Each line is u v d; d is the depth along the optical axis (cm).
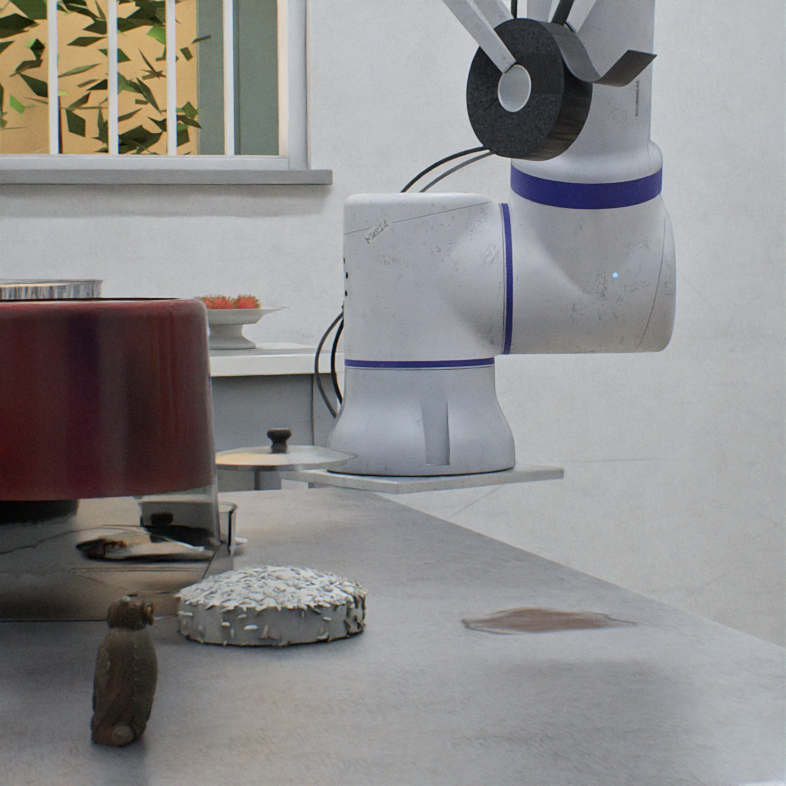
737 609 421.1
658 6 416.8
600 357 412.5
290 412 346.9
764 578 423.0
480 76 136.1
